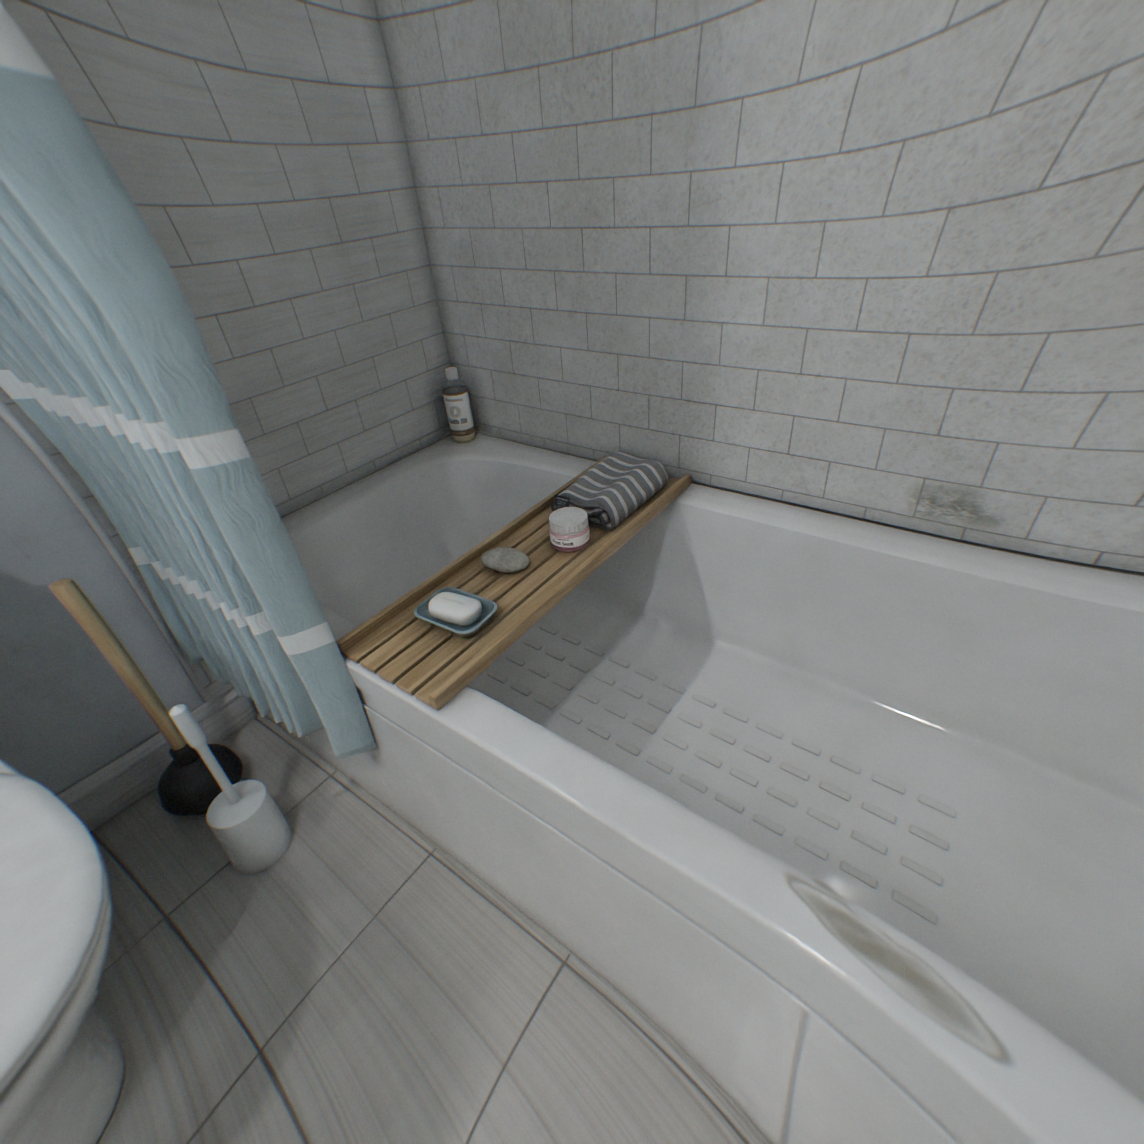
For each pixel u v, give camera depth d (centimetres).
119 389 73.8
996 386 93.2
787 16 89.2
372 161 130.0
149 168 103.8
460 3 114.8
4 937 64.7
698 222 106.1
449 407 156.5
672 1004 81.7
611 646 139.8
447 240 140.9
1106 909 93.2
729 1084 82.5
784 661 127.7
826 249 96.9
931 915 90.9
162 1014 99.4
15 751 113.2
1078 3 78.7
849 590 113.1
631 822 67.8
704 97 97.5
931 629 107.4
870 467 109.0
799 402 110.7
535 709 126.0
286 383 127.6
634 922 76.8
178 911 110.1
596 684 130.5
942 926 90.1
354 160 127.0
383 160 131.8
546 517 123.3
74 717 117.1
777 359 109.3
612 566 146.7
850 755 111.8
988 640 102.8
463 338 153.1
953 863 96.7
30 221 63.9
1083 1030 84.0
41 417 97.3
